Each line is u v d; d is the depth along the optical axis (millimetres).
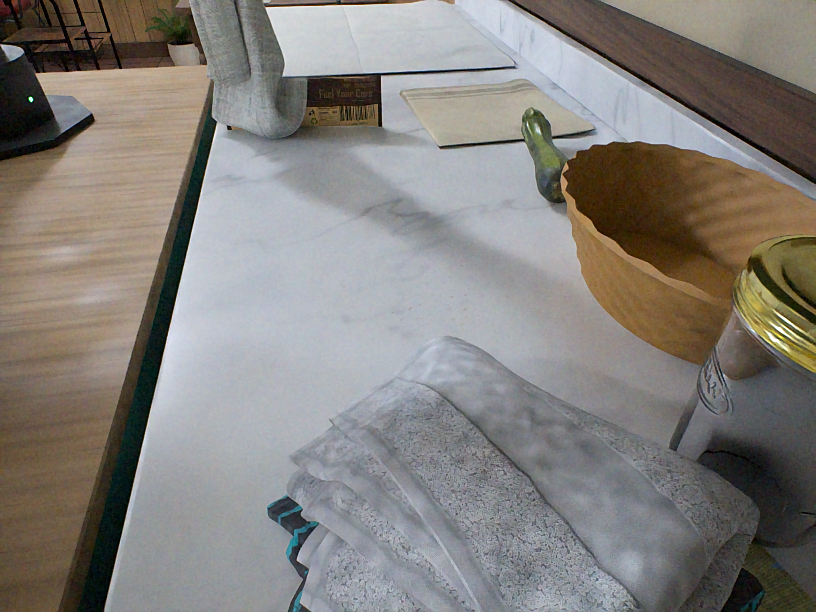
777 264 220
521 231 482
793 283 208
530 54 878
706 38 555
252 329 380
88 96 757
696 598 194
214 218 497
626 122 636
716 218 438
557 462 224
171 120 688
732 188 427
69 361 356
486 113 698
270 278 426
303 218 498
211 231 480
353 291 414
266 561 254
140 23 4052
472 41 965
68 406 327
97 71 847
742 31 509
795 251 228
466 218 500
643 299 342
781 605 237
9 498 279
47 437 309
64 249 459
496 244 466
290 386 338
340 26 1059
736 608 207
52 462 296
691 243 453
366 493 221
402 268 438
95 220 496
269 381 342
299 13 1144
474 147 625
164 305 450
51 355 360
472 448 230
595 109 701
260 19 560
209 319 388
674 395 334
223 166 582
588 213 452
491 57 887
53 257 449
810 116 428
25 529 266
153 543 260
